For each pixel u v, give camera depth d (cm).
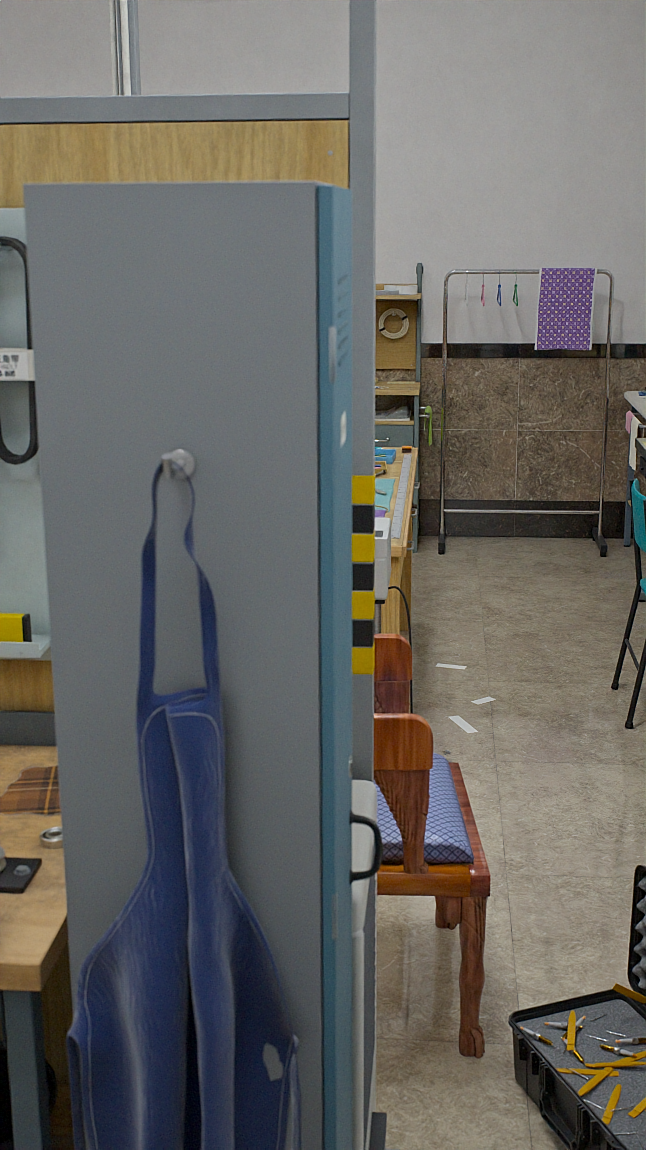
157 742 152.1
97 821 160.9
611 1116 251.6
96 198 142.2
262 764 157.1
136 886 156.8
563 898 358.9
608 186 711.6
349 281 166.7
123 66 369.2
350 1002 193.7
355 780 233.1
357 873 186.5
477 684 523.2
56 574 153.4
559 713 492.1
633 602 506.0
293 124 209.5
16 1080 179.2
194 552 145.9
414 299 735.7
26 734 238.3
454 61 702.7
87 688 156.6
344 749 171.9
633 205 712.9
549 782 432.3
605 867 375.8
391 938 339.6
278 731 155.8
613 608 622.9
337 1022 167.6
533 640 576.8
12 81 725.5
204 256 142.7
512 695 510.9
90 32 715.4
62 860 195.8
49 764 230.2
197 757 150.0
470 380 742.2
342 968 175.2
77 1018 165.0
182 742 149.7
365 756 235.4
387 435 713.0
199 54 713.3
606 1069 265.2
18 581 230.7
